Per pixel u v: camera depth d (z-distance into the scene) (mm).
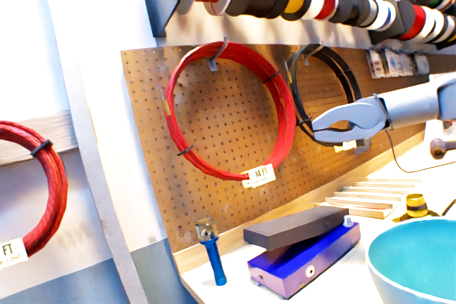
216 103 681
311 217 506
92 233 534
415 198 519
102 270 534
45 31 498
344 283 405
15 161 442
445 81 318
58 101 511
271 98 776
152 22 616
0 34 456
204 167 557
